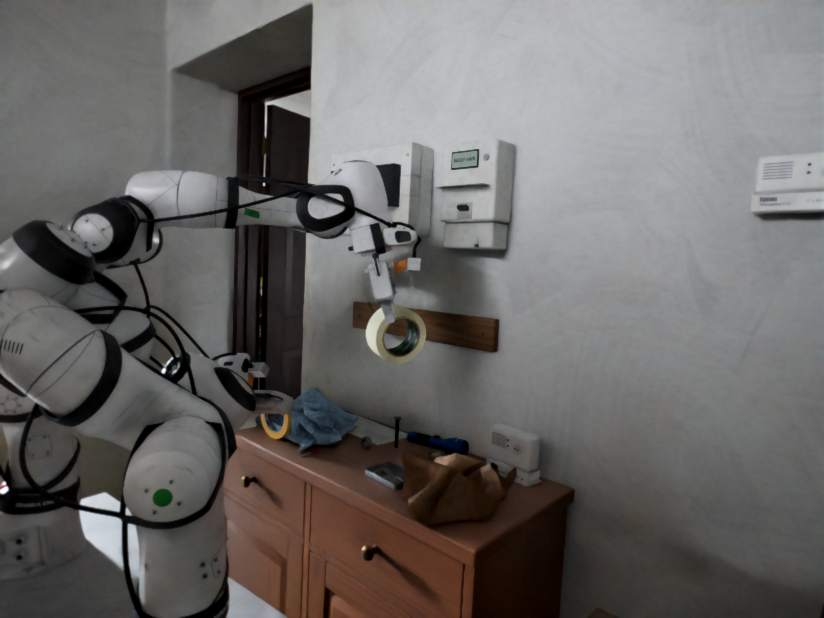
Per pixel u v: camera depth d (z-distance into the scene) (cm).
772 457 86.2
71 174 209.0
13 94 193.7
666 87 95.8
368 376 149.8
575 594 109.9
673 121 95.2
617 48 101.3
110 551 106.6
